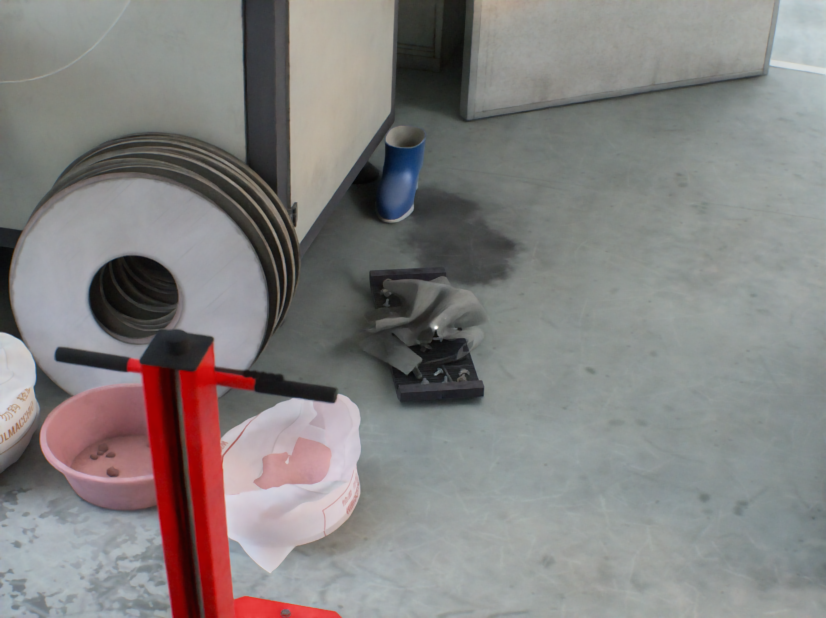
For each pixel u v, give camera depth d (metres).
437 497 2.836
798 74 4.569
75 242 2.951
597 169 3.966
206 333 2.928
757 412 3.085
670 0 4.191
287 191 3.070
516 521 2.784
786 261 3.602
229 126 2.919
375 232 3.654
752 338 3.316
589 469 2.918
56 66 2.929
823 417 3.075
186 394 1.597
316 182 3.241
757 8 4.346
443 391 3.050
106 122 2.988
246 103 2.889
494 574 2.661
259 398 3.081
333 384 3.129
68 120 3.009
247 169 2.939
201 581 1.801
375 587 2.625
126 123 2.977
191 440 1.641
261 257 2.898
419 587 2.628
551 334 3.307
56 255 2.966
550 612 2.582
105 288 3.060
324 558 2.684
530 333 3.308
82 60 2.904
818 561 2.699
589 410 3.078
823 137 4.194
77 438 2.889
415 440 2.980
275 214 2.933
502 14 3.985
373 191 3.826
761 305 3.432
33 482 2.829
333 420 2.800
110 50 2.872
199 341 1.614
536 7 4.016
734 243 3.665
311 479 2.810
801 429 3.039
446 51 4.483
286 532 2.634
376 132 3.669
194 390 1.592
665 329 3.336
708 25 4.310
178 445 1.688
